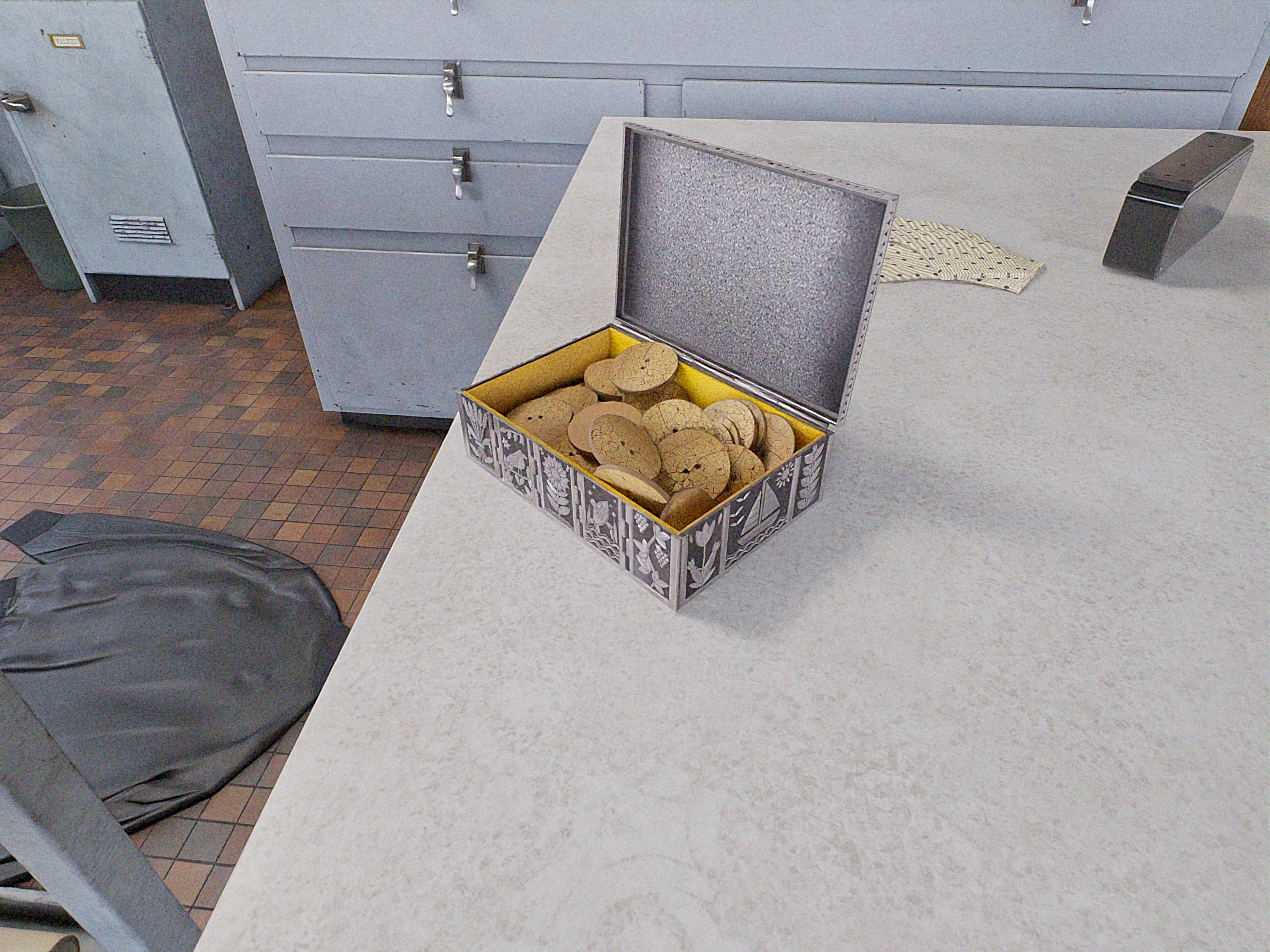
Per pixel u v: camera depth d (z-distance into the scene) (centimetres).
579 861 27.3
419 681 33.3
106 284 237.0
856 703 32.4
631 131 43.3
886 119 129.8
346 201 149.0
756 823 28.4
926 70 125.5
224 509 162.9
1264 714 32.0
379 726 31.6
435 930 25.6
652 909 26.1
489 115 136.7
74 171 211.7
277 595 143.4
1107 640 35.0
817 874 27.0
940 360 54.2
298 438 182.6
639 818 28.6
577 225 73.9
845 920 25.8
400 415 184.2
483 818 28.6
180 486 168.9
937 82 127.0
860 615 36.1
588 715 32.0
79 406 193.3
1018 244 70.2
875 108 129.0
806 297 39.0
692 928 25.6
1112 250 64.1
